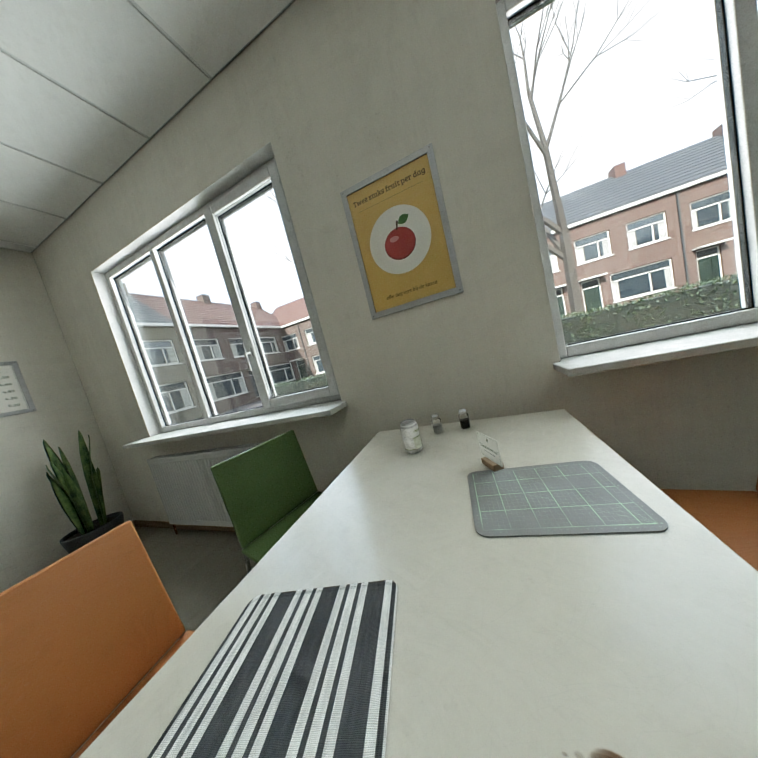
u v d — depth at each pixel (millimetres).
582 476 529
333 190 1191
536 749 212
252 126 1272
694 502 705
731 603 274
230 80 1267
